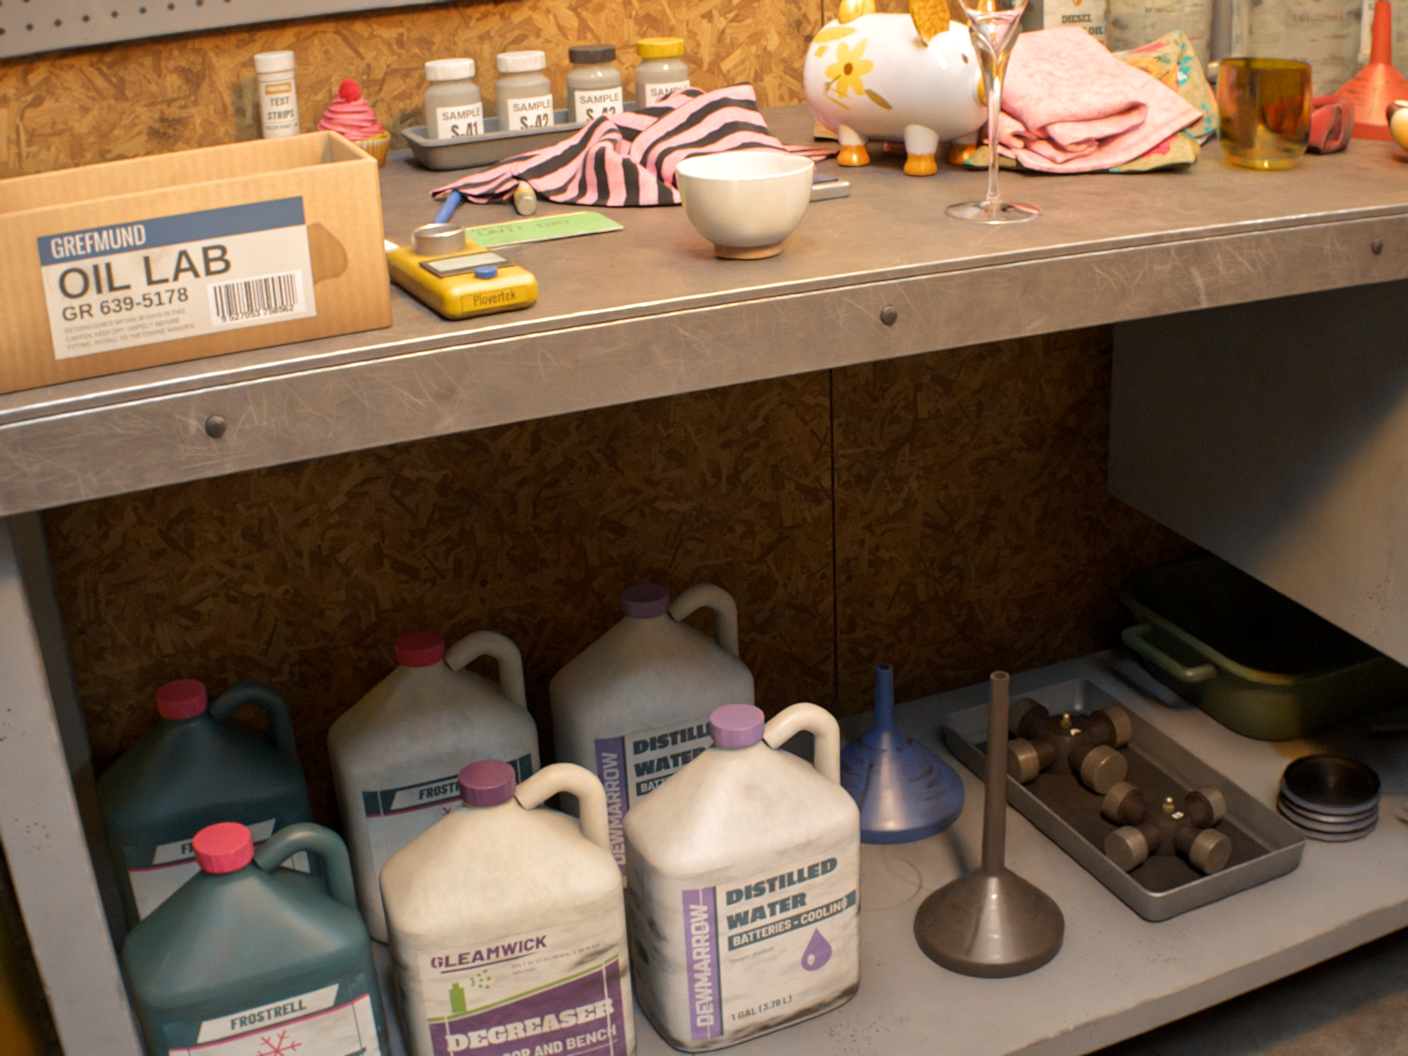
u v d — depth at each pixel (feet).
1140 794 5.620
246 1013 4.038
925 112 4.263
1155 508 6.018
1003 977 4.944
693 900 4.476
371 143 4.742
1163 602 6.789
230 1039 4.042
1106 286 3.715
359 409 3.136
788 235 3.584
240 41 4.807
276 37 4.846
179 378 2.981
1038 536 6.639
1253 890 5.276
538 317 3.232
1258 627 6.960
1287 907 5.177
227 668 5.483
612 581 5.949
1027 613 6.753
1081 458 6.591
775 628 6.292
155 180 3.313
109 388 2.949
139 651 5.338
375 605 5.620
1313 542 5.235
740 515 6.063
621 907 4.448
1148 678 6.631
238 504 5.308
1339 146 4.589
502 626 5.838
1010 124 4.355
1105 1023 4.765
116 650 5.305
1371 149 4.682
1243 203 3.998
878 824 5.632
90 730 5.359
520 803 4.384
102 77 4.679
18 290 2.897
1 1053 4.364
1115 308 3.746
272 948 4.055
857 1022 4.793
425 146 4.652
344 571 5.534
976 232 3.758
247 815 4.821
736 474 5.998
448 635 5.768
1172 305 3.808
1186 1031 5.626
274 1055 4.116
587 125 4.405
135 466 2.998
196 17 4.657
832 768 4.729
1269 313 5.221
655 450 5.838
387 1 4.865
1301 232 3.890
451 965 4.272
